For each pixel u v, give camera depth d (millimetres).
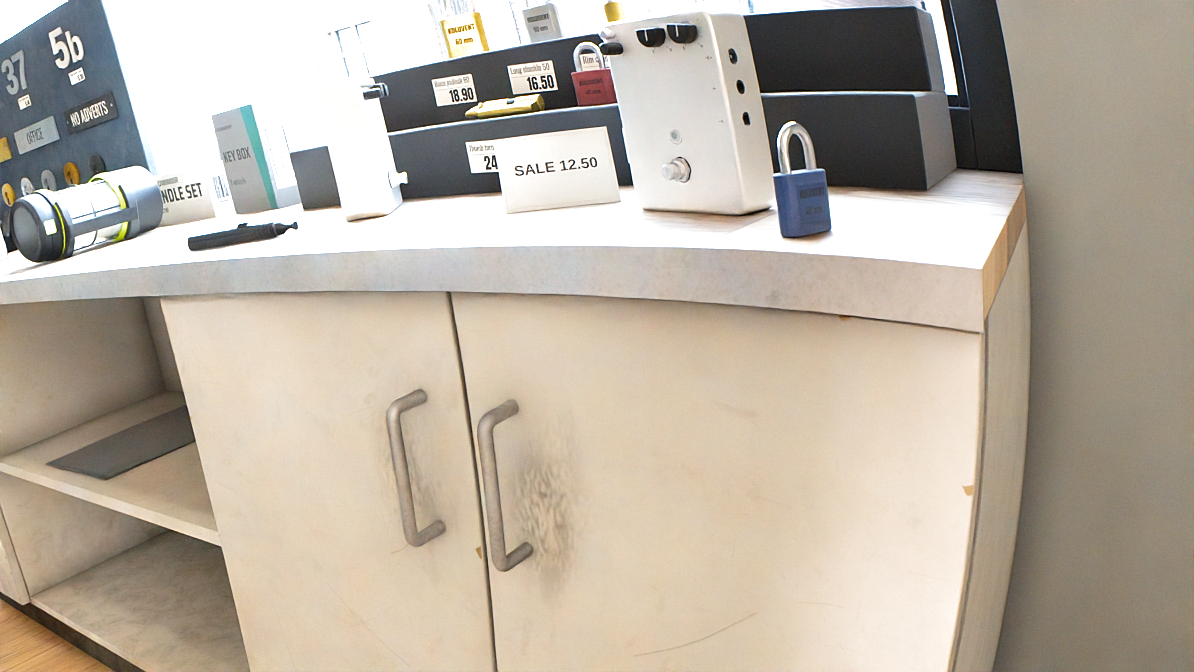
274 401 770
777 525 409
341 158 760
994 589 424
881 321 314
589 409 498
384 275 583
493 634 653
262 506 851
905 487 330
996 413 312
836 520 373
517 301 513
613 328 461
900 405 319
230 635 1299
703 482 444
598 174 579
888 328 312
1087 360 402
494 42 846
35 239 1169
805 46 519
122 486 1224
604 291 442
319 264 632
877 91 465
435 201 803
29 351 1518
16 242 1215
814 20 499
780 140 345
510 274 494
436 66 870
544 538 570
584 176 585
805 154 350
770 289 352
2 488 1543
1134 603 402
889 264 290
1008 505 416
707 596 467
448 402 600
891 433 329
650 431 465
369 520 725
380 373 646
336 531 769
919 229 329
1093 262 369
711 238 395
